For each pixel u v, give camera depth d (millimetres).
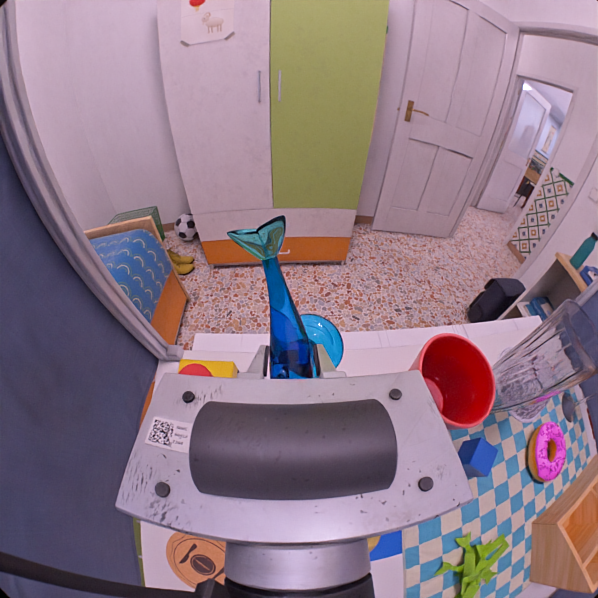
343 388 97
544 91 1317
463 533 129
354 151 870
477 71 649
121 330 203
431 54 656
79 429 117
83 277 140
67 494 70
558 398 223
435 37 553
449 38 528
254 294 1303
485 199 2323
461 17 372
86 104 690
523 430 205
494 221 2277
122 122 916
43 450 67
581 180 433
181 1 240
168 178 1358
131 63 609
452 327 338
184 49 425
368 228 1792
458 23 417
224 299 1272
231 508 50
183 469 60
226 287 1330
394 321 1216
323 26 417
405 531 149
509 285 945
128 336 215
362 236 1711
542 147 2826
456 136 1065
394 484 58
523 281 1000
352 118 744
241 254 1325
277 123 755
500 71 573
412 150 1219
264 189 1007
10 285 66
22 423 58
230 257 1336
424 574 101
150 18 399
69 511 62
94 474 111
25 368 76
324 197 1064
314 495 54
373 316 1234
